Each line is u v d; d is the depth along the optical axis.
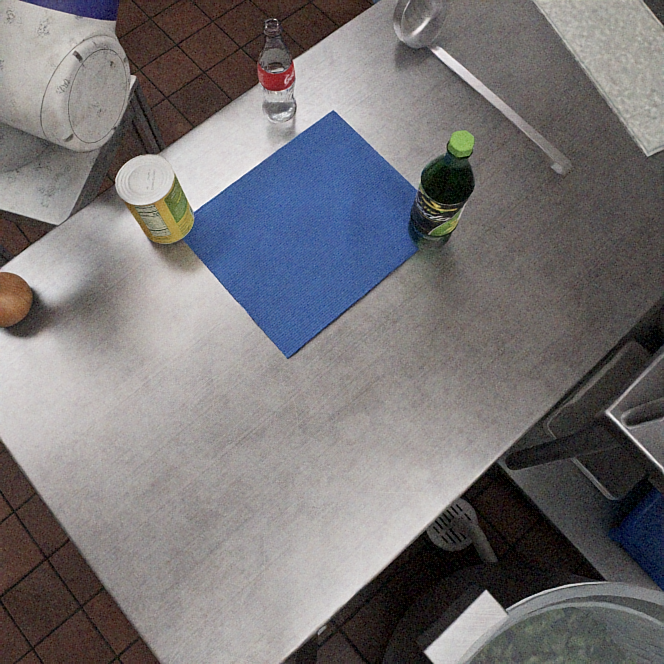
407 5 0.914
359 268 0.826
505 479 1.630
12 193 0.964
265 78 0.804
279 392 0.780
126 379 0.782
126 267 0.827
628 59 0.938
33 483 0.742
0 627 1.502
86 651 1.491
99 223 0.846
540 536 1.588
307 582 0.713
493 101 0.895
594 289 0.827
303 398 0.778
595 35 0.951
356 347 0.798
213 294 0.817
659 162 0.888
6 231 1.825
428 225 0.748
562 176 0.878
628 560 1.336
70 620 1.511
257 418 0.769
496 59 0.938
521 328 0.809
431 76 0.926
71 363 0.787
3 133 0.919
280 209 0.851
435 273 0.830
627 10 0.968
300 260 0.829
